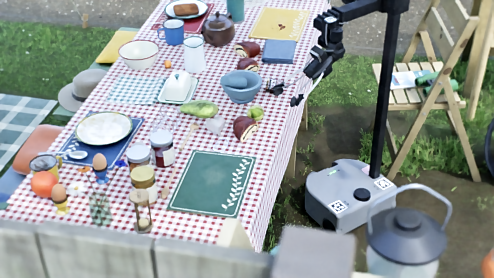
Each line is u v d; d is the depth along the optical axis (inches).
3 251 28.42
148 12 188.07
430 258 36.07
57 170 83.42
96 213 77.75
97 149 89.06
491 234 115.14
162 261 26.30
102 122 93.92
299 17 117.67
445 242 36.98
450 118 131.78
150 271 26.82
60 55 170.04
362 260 111.23
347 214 111.73
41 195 79.96
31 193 82.71
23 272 28.96
